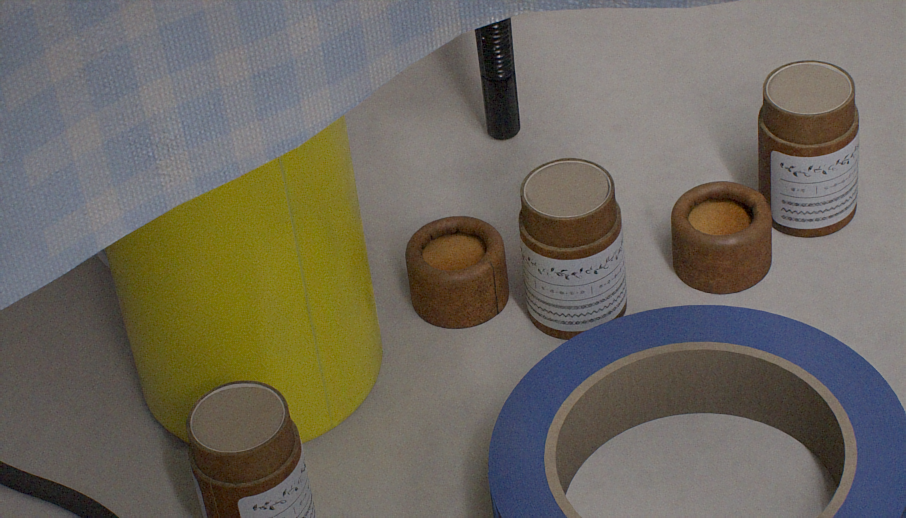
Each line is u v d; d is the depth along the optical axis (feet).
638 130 2.404
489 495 2.035
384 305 2.239
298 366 2.036
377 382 2.159
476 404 2.123
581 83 2.475
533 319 2.189
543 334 2.185
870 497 1.877
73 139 1.099
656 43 2.515
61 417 2.168
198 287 1.956
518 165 2.381
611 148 2.386
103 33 1.083
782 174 2.205
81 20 1.071
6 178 1.080
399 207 2.350
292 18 1.137
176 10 1.101
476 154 2.402
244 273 1.947
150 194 1.148
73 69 1.081
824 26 2.507
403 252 2.296
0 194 1.082
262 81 1.147
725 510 1.993
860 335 2.138
